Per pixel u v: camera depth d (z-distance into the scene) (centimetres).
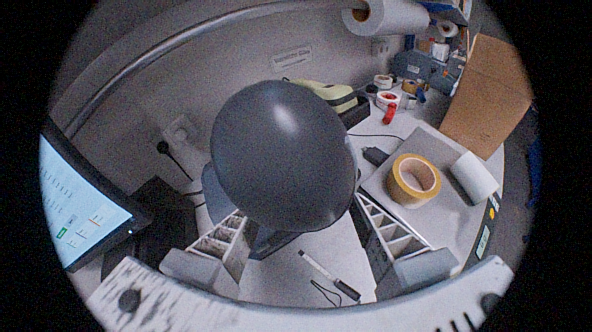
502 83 13.0
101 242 10.0
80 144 19.3
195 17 24.5
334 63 58.3
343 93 21.0
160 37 22.6
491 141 22.1
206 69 35.4
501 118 16.9
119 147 29.7
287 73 50.7
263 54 41.8
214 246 5.8
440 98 53.1
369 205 7.3
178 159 45.9
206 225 37.2
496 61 11.6
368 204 7.7
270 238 21.8
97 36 8.3
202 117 43.4
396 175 22.9
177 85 33.1
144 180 40.6
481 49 13.6
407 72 67.7
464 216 16.8
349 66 63.8
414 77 65.6
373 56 67.7
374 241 5.5
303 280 24.3
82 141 19.6
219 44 32.9
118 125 26.8
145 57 13.7
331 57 55.5
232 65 39.0
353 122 21.8
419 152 29.6
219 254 6.0
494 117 18.9
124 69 12.5
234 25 31.4
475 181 15.9
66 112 12.7
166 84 30.9
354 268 23.6
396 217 22.7
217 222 21.0
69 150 5.0
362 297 19.3
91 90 16.6
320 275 24.3
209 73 36.6
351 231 28.9
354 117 21.5
